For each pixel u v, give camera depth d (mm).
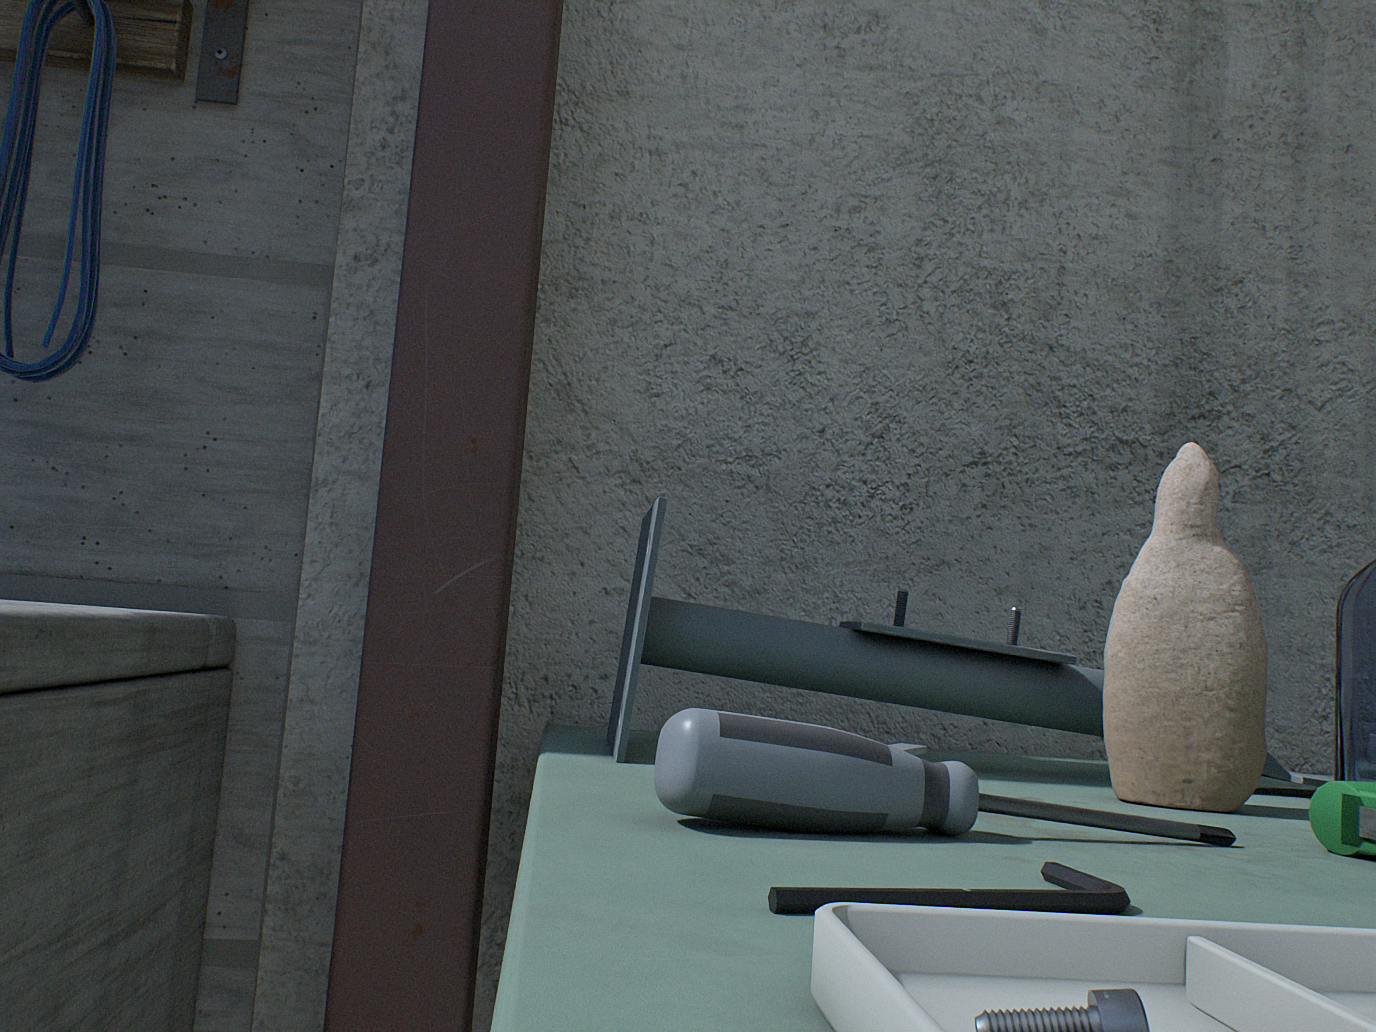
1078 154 734
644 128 703
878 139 719
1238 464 725
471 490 575
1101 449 716
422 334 580
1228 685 467
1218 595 472
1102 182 734
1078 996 182
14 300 652
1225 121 748
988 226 722
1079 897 257
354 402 667
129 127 669
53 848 421
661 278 695
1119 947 185
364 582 658
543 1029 159
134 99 671
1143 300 729
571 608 669
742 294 700
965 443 706
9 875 388
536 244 596
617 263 693
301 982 633
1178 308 731
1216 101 748
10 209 616
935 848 331
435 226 586
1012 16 738
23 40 612
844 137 717
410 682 563
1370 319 746
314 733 646
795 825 336
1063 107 736
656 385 688
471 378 581
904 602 556
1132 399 722
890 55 726
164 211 667
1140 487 716
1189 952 185
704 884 260
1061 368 718
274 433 662
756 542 686
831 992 164
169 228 666
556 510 674
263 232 672
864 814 337
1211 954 179
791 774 332
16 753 386
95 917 467
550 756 492
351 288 673
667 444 685
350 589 656
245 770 642
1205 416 726
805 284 705
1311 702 715
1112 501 713
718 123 708
